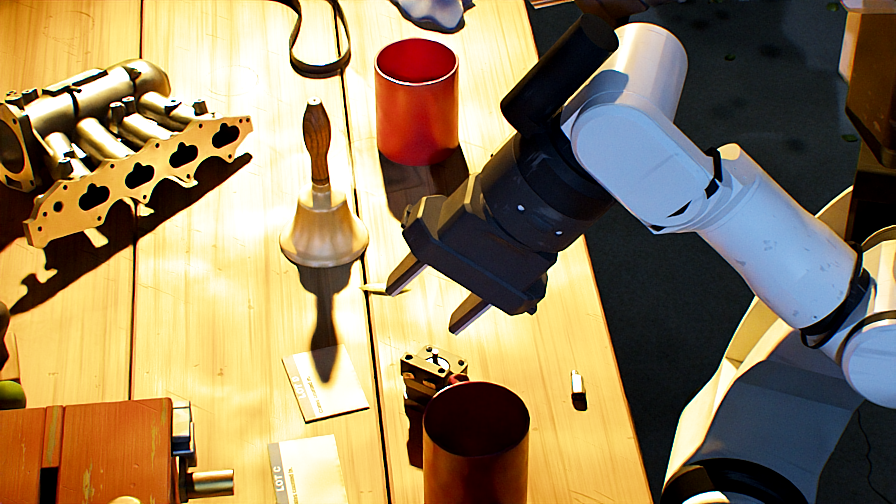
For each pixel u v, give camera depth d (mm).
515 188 1328
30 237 1650
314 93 1890
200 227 1726
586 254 1696
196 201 1756
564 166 1305
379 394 1565
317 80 1908
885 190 1495
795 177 3175
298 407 1545
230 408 1545
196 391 1561
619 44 1316
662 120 1257
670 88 1291
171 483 1314
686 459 1770
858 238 1558
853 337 1308
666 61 1305
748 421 1714
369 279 1670
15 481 1277
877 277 1340
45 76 1913
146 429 1313
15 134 1779
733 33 3513
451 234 1376
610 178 1277
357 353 1595
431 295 1652
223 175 1786
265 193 1765
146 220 1734
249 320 1628
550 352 1595
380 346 1602
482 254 1384
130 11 2006
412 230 1391
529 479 1483
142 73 1811
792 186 3157
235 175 1786
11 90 1894
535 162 1312
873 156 1507
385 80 1744
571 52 1274
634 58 1294
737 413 1711
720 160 1282
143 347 1602
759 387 1684
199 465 1496
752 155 3223
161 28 1981
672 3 3594
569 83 1289
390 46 1786
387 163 1799
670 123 1263
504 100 1324
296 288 1660
